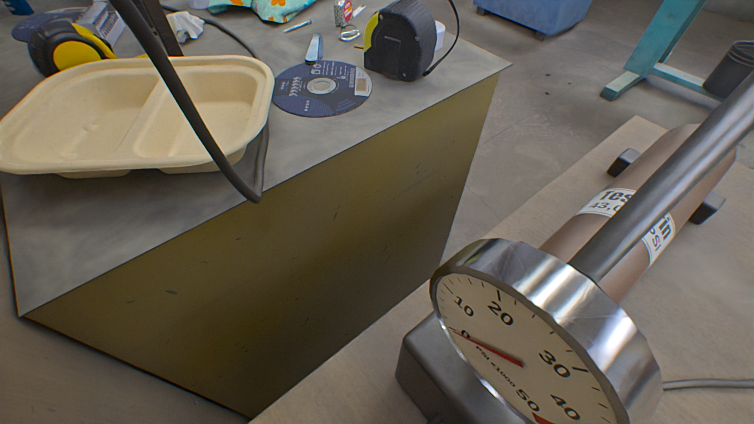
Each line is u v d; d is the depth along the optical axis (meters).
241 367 0.495
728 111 0.166
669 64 2.377
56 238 0.267
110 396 0.280
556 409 0.117
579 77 2.264
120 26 0.493
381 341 0.296
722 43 2.581
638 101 2.089
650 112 2.017
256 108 0.320
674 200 0.172
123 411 0.285
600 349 0.090
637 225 0.176
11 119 0.297
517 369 0.125
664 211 0.174
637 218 0.176
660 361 0.286
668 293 0.325
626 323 0.095
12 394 0.193
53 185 0.303
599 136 1.874
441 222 0.658
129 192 0.298
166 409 0.360
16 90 0.399
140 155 0.280
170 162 0.262
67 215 0.282
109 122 0.359
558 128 1.918
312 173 0.329
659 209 0.173
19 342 0.221
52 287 0.241
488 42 2.578
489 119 1.969
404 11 0.359
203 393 0.470
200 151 0.331
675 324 0.306
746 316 0.311
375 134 0.351
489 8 2.763
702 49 2.519
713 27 2.758
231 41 0.480
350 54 0.457
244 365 0.497
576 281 0.100
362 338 0.297
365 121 0.364
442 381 0.186
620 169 0.410
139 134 0.295
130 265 0.261
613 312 0.095
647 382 0.093
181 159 0.263
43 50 0.349
